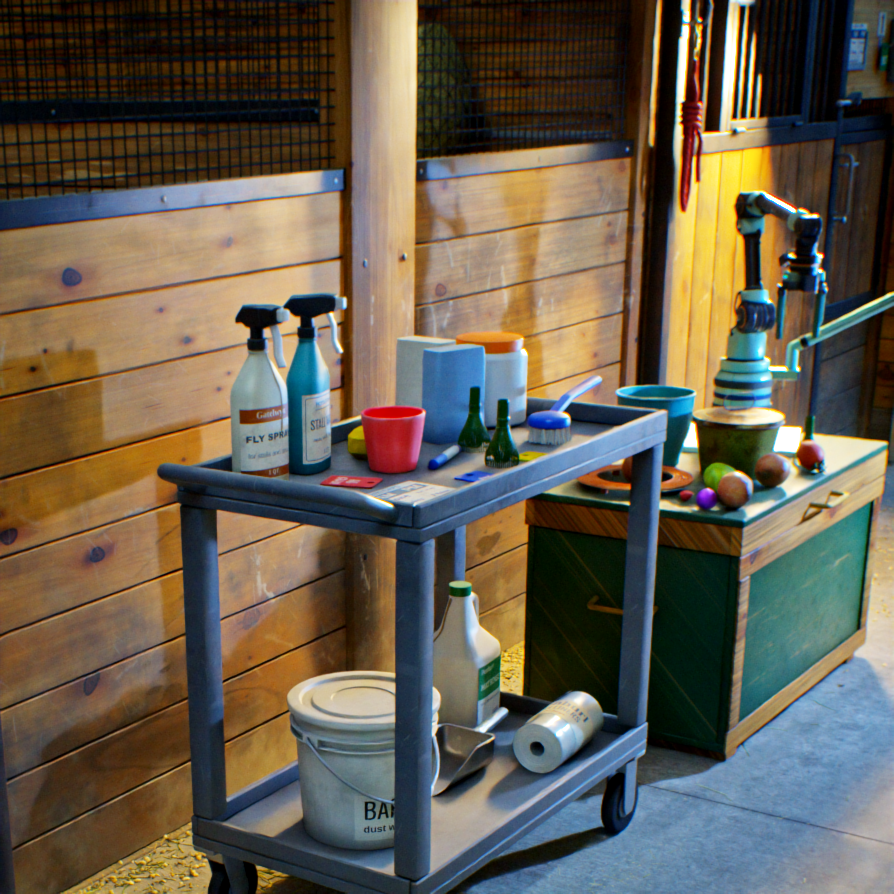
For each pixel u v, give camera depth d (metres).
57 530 2.909
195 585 2.721
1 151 4.037
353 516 2.487
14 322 2.729
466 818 2.935
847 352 6.022
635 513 3.084
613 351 4.506
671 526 3.500
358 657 3.740
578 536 3.647
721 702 3.561
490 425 3.072
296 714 2.782
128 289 2.931
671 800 3.446
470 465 2.807
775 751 3.678
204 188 3.030
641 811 3.398
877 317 6.146
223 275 3.133
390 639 3.835
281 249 3.256
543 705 3.370
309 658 3.620
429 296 3.717
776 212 3.768
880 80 5.695
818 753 3.663
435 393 2.936
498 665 3.305
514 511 4.235
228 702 3.413
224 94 3.061
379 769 2.761
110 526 3.018
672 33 4.258
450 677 3.241
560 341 4.253
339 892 3.091
